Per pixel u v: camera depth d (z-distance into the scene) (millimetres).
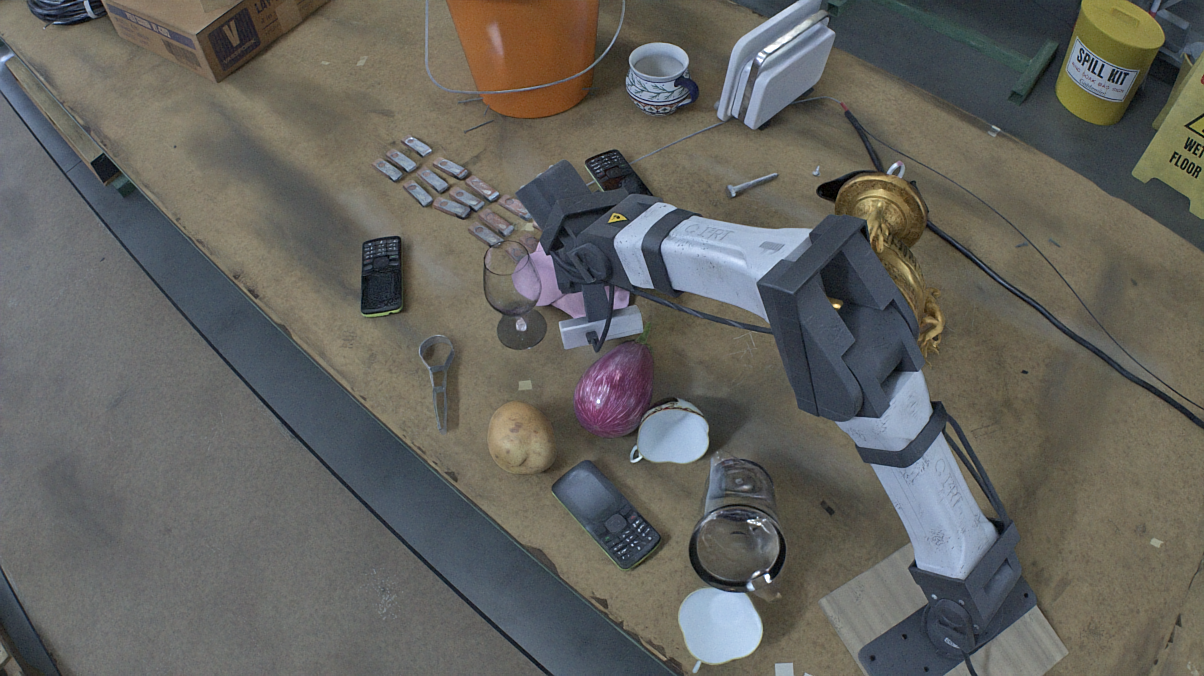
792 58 1095
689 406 850
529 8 1017
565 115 1216
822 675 747
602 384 852
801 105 1210
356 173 1169
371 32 1380
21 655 1543
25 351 2108
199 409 1970
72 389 2023
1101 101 2370
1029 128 2442
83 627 1639
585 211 757
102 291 2219
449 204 1107
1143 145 2399
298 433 1926
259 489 1838
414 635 1635
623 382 854
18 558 1736
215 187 1175
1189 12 2910
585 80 1200
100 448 1914
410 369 970
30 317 2182
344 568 1723
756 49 1089
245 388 2001
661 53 1183
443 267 1057
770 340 970
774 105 1156
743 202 1099
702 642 760
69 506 1819
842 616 765
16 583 1698
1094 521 812
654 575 816
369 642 1628
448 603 1674
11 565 1725
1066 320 967
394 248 1058
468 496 877
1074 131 2435
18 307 2209
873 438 593
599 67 1281
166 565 1731
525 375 958
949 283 1007
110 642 1621
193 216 1143
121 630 1638
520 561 1727
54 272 2281
